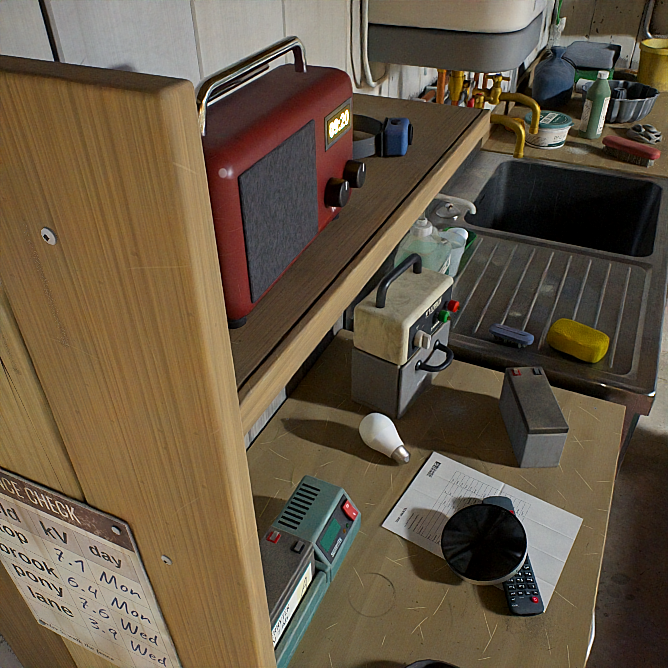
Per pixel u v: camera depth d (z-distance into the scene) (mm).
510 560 864
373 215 695
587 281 1475
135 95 191
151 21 641
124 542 376
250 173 457
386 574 898
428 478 1033
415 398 1168
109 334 267
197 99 450
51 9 534
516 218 2143
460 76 1260
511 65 1058
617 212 1989
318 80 573
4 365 325
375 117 953
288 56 898
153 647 460
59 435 347
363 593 875
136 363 271
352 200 726
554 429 993
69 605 492
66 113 208
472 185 1894
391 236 677
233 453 289
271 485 1028
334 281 588
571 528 952
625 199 1959
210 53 739
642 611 1763
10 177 238
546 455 1029
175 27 675
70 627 524
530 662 798
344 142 622
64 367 299
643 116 2253
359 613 853
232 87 544
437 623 840
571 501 994
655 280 1463
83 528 392
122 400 293
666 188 1857
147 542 369
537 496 1002
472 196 1834
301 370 1230
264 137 478
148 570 391
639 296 1423
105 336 270
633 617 1749
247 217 467
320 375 1243
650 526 1983
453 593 873
